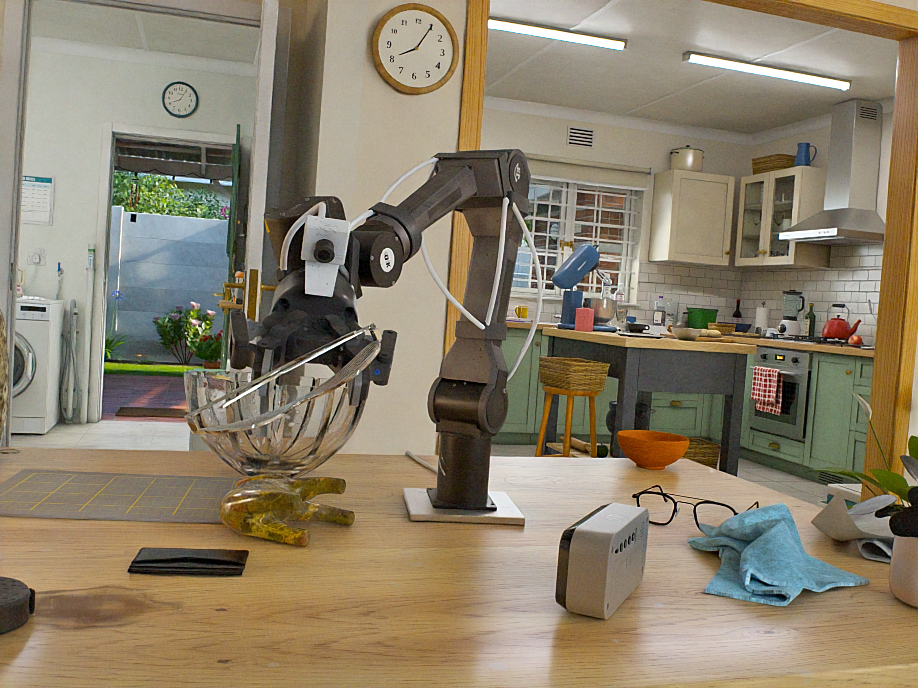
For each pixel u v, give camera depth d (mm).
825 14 3157
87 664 565
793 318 6397
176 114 5990
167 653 592
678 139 7127
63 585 707
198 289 11044
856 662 657
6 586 634
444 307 2795
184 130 6028
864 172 5849
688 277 7225
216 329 11138
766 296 7033
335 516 956
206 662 583
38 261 5791
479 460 1044
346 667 592
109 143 5894
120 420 6171
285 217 746
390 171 2718
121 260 10759
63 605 661
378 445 2762
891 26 3221
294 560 822
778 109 6313
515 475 1312
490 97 6587
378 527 962
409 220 886
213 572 758
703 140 7193
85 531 863
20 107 3047
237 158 5321
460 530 973
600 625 705
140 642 607
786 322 6400
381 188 2714
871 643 699
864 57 4931
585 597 710
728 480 1385
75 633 613
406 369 2773
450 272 2780
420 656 620
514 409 6250
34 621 628
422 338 2781
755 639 694
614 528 732
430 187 956
